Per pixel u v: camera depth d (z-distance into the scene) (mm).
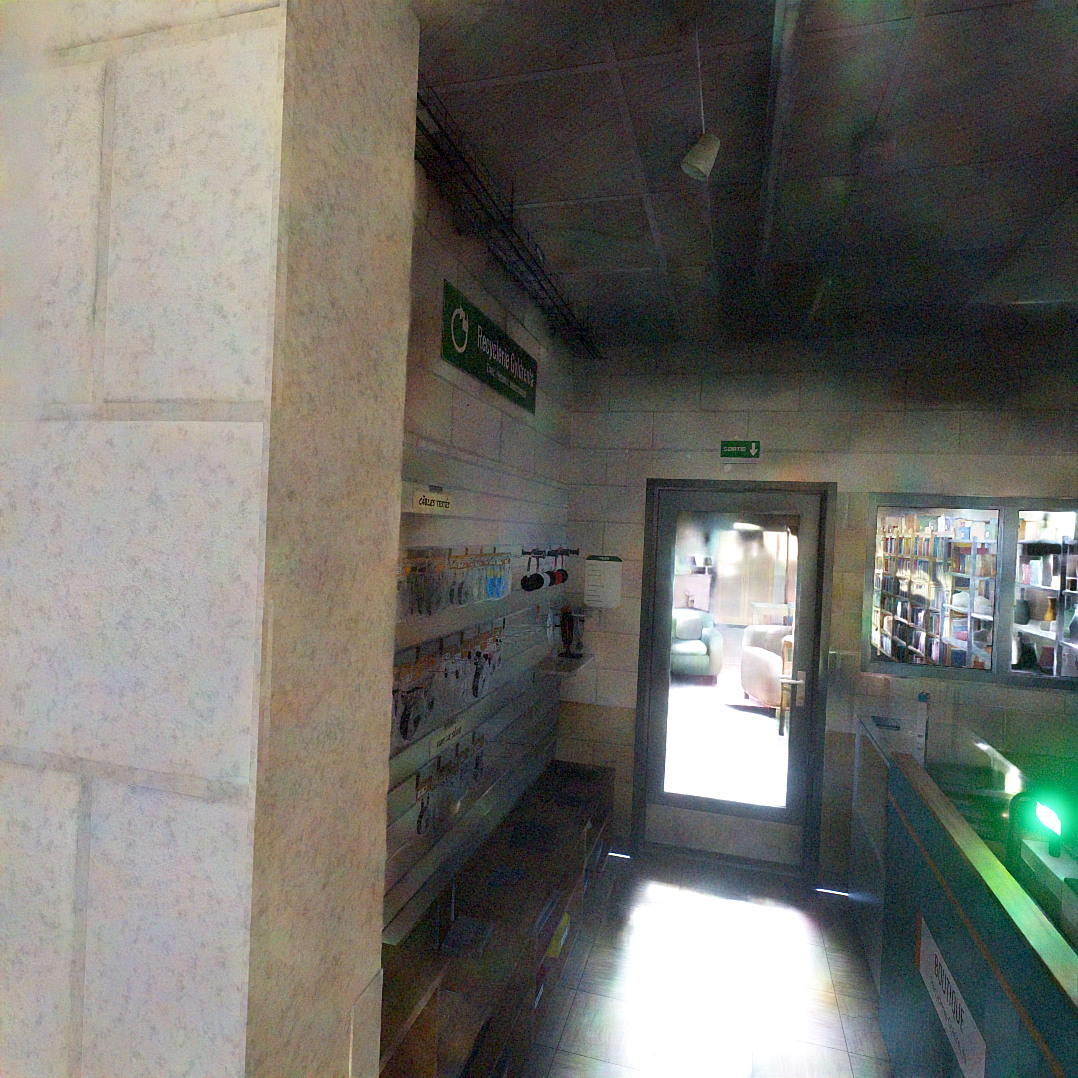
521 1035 2327
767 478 3720
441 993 1942
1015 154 1870
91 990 400
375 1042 510
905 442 3538
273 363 367
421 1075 1495
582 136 1875
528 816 3163
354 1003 478
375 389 470
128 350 394
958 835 1901
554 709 3864
